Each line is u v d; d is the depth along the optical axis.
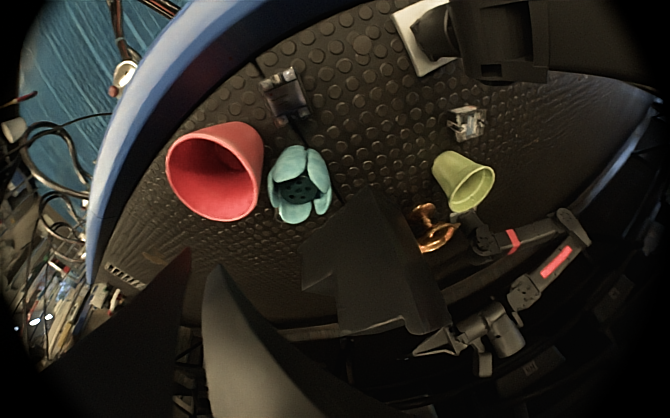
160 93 0.120
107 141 0.125
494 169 0.307
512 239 0.268
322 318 1.021
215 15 0.088
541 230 0.235
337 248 0.272
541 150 0.283
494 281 0.918
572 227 0.176
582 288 0.379
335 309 0.858
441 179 0.252
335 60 0.167
